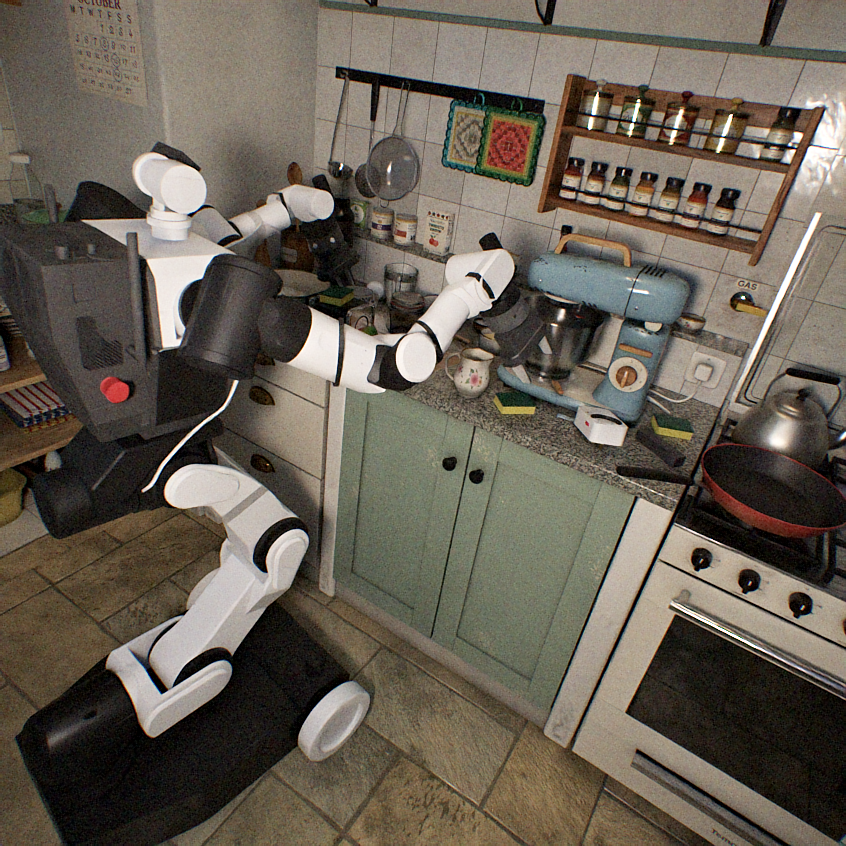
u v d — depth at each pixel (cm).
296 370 160.5
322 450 167.3
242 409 180.4
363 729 157.5
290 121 184.8
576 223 159.3
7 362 168.1
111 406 85.4
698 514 110.9
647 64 137.1
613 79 141.9
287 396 166.6
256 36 163.9
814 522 110.3
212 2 150.1
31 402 184.1
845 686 100.4
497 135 157.5
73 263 73.7
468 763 153.4
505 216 169.4
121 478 95.7
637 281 121.3
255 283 76.3
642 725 134.6
